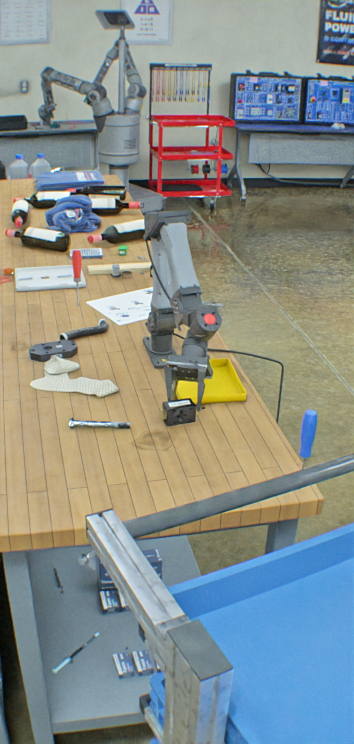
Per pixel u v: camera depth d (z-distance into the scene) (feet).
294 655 3.146
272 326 14.709
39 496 4.844
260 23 22.865
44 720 5.575
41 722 5.580
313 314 15.336
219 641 3.222
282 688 2.974
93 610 6.864
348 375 12.915
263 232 20.515
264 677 3.031
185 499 4.877
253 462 5.287
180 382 6.313
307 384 12.574
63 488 4.936
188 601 3.284
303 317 15.174
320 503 4.926
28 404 5.919
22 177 13.403
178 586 3.259
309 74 24.020
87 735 6.274
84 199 10.103
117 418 5.775
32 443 5.413
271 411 11.731
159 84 21.452
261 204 23.324
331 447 10.829
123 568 2.950
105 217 10.838
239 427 5.709
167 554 7.643
